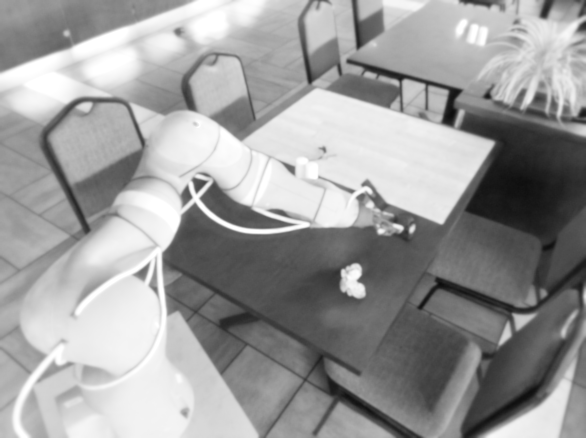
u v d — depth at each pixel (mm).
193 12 5172
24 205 2736
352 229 1500
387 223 1356
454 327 2113
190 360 1182
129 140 1930
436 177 1713
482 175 1725
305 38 2705
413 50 2606
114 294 789
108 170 1890
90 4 4059
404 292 1307
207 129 1017
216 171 1062
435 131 1956
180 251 1422
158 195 937
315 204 1168
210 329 2096
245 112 2345
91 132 1800
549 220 2030
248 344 2042
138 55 4381
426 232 1492
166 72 4109
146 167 1042
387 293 1304
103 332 766
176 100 3722
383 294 1301
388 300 1285
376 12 3274
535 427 1777
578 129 1766
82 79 3990
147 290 839
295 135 1926
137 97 3754
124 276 830
